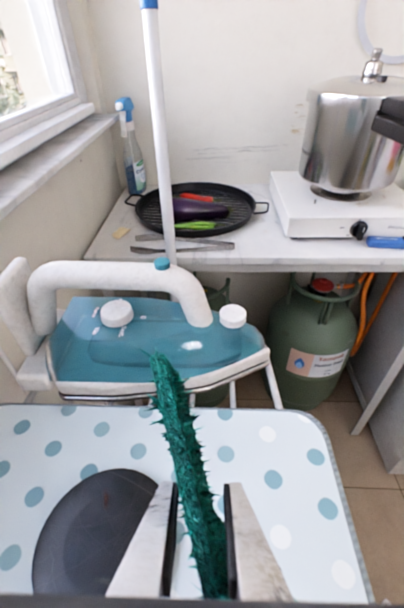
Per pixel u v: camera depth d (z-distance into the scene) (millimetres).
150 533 92
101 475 267
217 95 867
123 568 82
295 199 758
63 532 235
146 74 843
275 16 757
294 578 218
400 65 808
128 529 235
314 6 743
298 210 711
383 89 577
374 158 642
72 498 253
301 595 211
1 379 464
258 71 828
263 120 901
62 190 645
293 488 261
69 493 257
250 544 89
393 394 1040
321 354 998
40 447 293
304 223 696
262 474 270
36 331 339
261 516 247
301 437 294
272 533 238
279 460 279
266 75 833
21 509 255
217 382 352
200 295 304
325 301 916
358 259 673
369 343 1203
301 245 714
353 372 1229
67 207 667
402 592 855
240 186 1003
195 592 214
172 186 964
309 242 723
